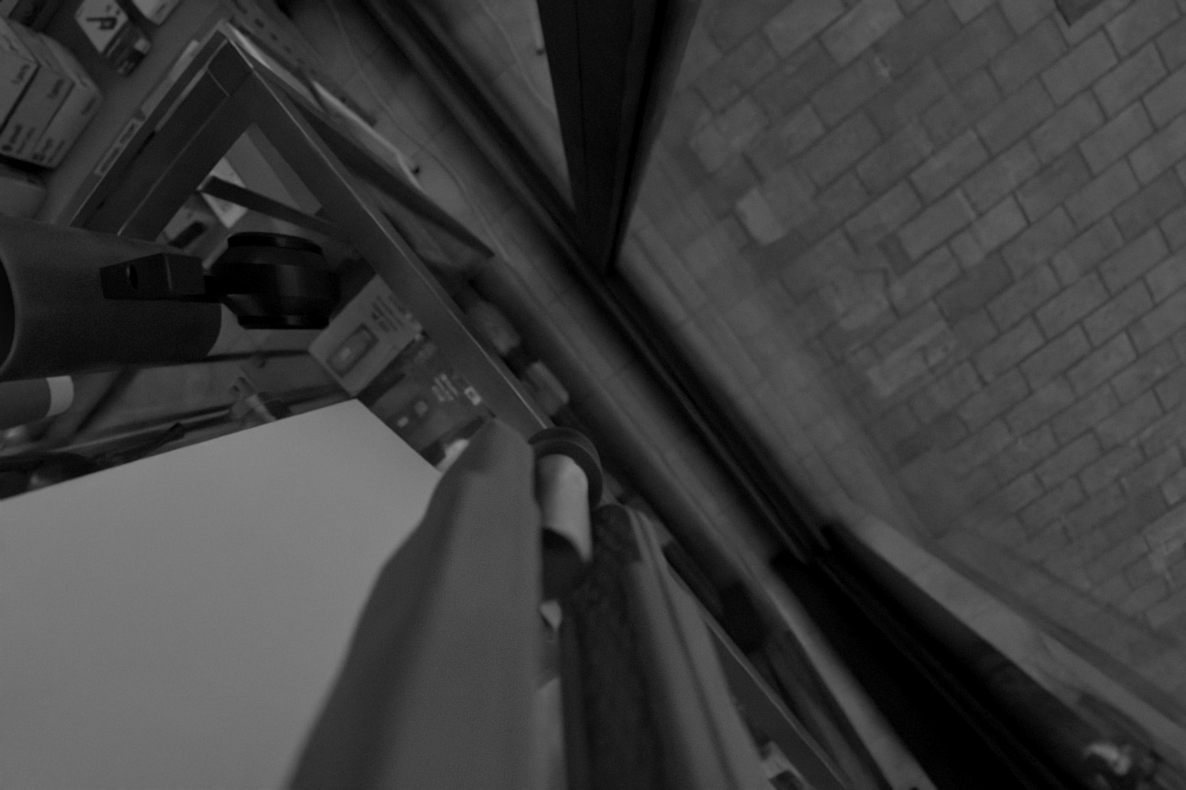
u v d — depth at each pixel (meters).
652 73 0.208
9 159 0.688
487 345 0.262
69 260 0.165
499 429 0.078
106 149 0.685
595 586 0.086
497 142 0.925
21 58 0.540
